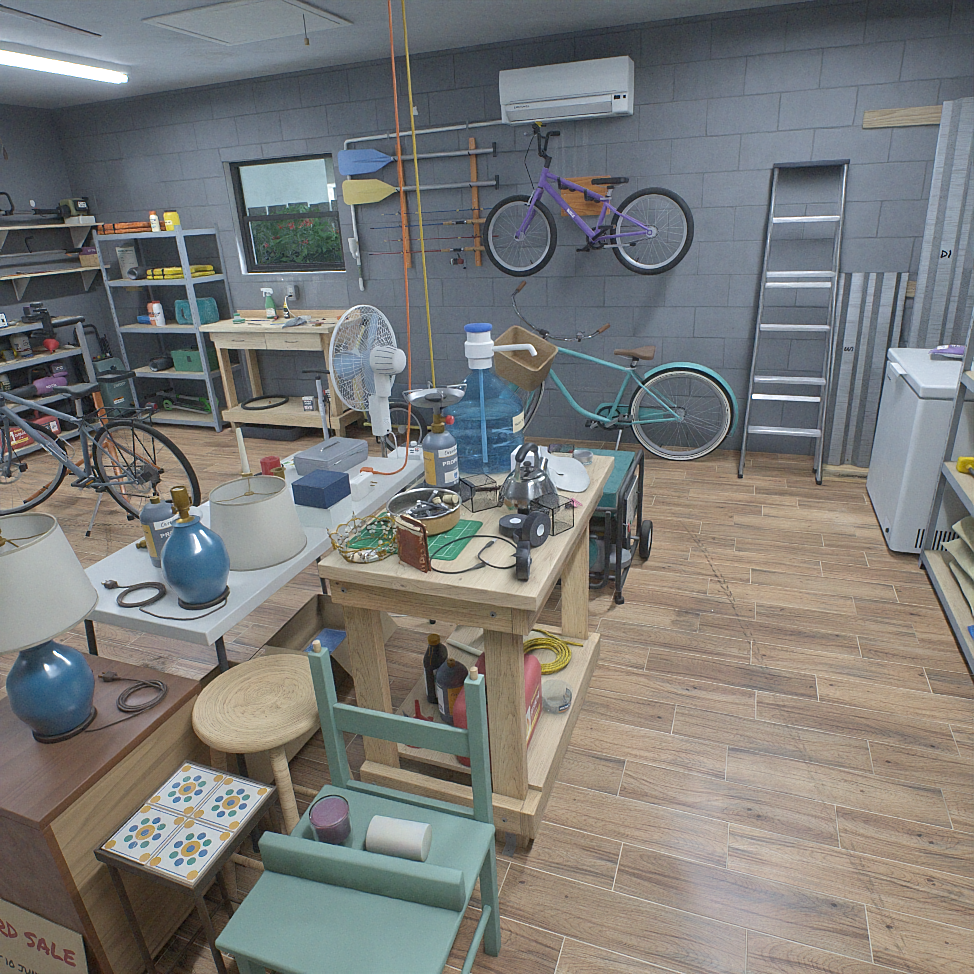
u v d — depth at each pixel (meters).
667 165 4.175
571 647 2.346
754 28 3.762
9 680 1.369
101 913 1.381
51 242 5.709
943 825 1.832
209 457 5.092
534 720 1.943
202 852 1.224
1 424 3.855
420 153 4.673
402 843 1.294
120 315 6.165
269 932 1.195
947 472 2.832
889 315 3.970
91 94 5.108
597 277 4.576
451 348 5.146
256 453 5.126
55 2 3.035
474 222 4.650
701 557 3.303
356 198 4.889
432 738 1.369
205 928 1.211
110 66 4.182
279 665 1.641
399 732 1.392
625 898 1.688
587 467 2.124
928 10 3.474
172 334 6.036
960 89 3.550
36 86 4.708
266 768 1.975
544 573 1.519
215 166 5.258
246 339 5.211
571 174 4.388
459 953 1.580
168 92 5.158
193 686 1.579
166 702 1.529
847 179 3.879
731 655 2.579
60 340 5.873
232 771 1.900
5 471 3.982
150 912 1.509
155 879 1.191
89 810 1.335
